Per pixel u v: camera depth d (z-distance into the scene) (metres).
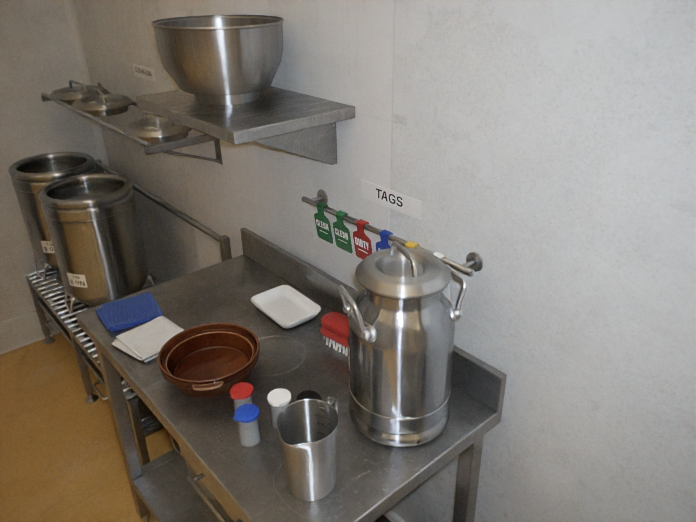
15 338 3.132
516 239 1.235
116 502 2.242
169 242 2.807
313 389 1.425
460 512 1.496
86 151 3.059
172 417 1.348
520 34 1.085
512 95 1.136
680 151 0.940
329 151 1.585
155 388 1.440
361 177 1.560
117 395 1.872
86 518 2.183
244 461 1.226
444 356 1.179
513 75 1.122
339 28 1.447
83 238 2.330
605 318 1.134
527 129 1.134
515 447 1.435
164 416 1.352
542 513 1.436
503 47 1.120
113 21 2.482
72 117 2.961
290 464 1.098
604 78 0.994
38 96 2.833
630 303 1.085
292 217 1.889
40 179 2.558
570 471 1.325
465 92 1.218
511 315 1.311
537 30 1.058
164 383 1.456
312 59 1.563
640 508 1.214
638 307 1.076
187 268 2.735
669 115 0.936
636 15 0.929
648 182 0.992
